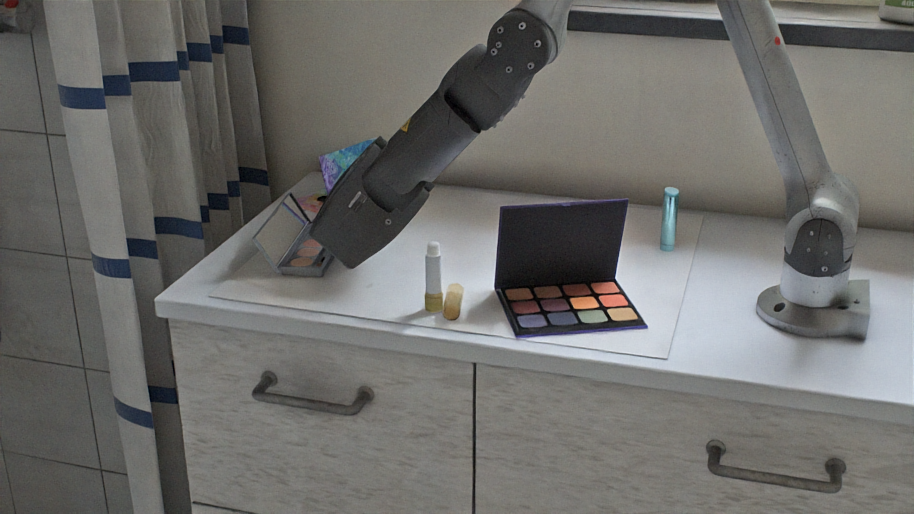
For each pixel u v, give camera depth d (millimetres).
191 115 1367
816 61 1294
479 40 1402
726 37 1283
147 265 1331
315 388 1171
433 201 1423
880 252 1276
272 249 1231
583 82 1385
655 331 1097
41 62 1597
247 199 1580
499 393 1107
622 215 1149
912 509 1027
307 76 1491
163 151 1341
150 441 1364
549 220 1139
